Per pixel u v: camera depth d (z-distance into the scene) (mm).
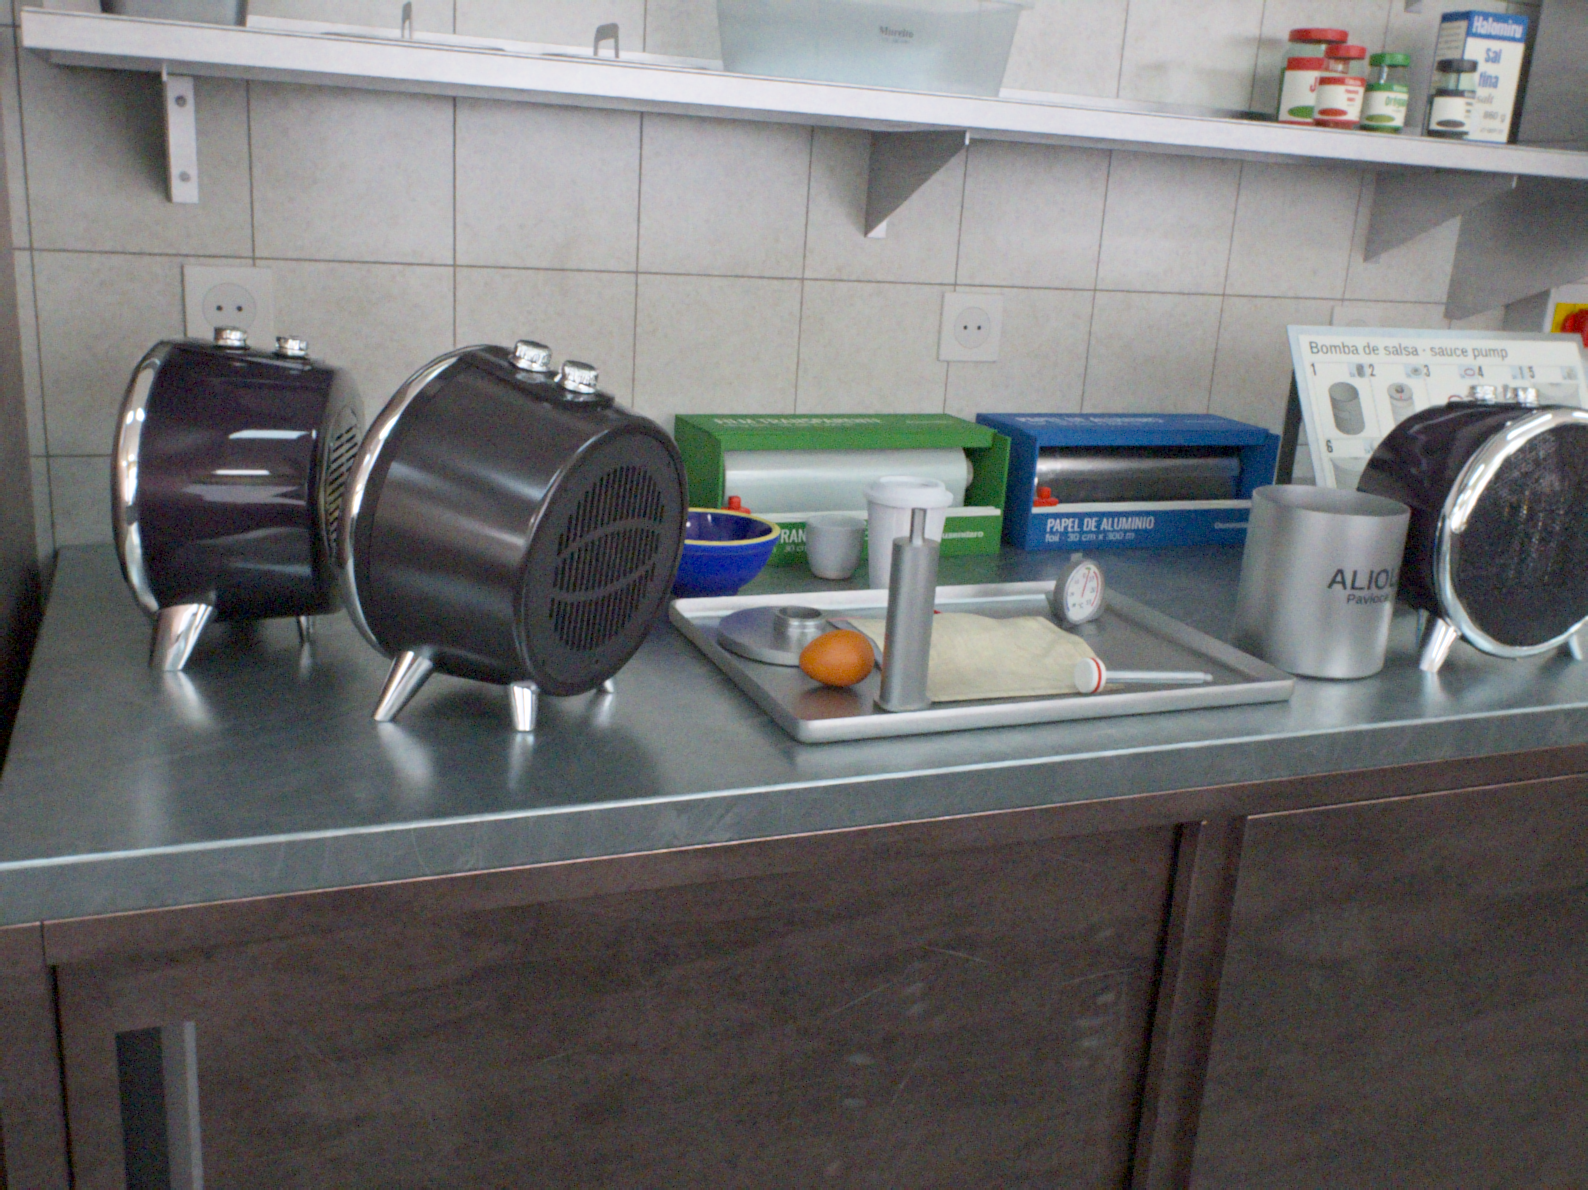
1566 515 1332
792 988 1105
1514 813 1315
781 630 1301
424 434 1015
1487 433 1321
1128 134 1520
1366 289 2028
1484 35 1811
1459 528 1304
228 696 1109
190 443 1106
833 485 1648
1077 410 1906
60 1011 903
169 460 1102
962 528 1678
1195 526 1804
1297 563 1301
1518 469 1309
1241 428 1833
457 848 935
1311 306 2000
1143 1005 1247
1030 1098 1228
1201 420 1878
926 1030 1165
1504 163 1716
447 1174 1037
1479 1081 1403
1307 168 1936
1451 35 1828
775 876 1072
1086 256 1848
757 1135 1131
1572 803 1342
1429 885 1299
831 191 1698
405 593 1023
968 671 1254
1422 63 1959
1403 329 1672
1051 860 1165
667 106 1598
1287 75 1804
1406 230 1938
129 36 1162
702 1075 1096
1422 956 1322
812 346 1742
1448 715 1245
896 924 1125
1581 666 1411
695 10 1584
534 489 990
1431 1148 1403
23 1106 880
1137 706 1190
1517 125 2048
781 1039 1114
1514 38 1825
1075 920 1192
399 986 983
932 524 1459
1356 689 1298
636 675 1214
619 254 1626
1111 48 1782
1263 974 1251
